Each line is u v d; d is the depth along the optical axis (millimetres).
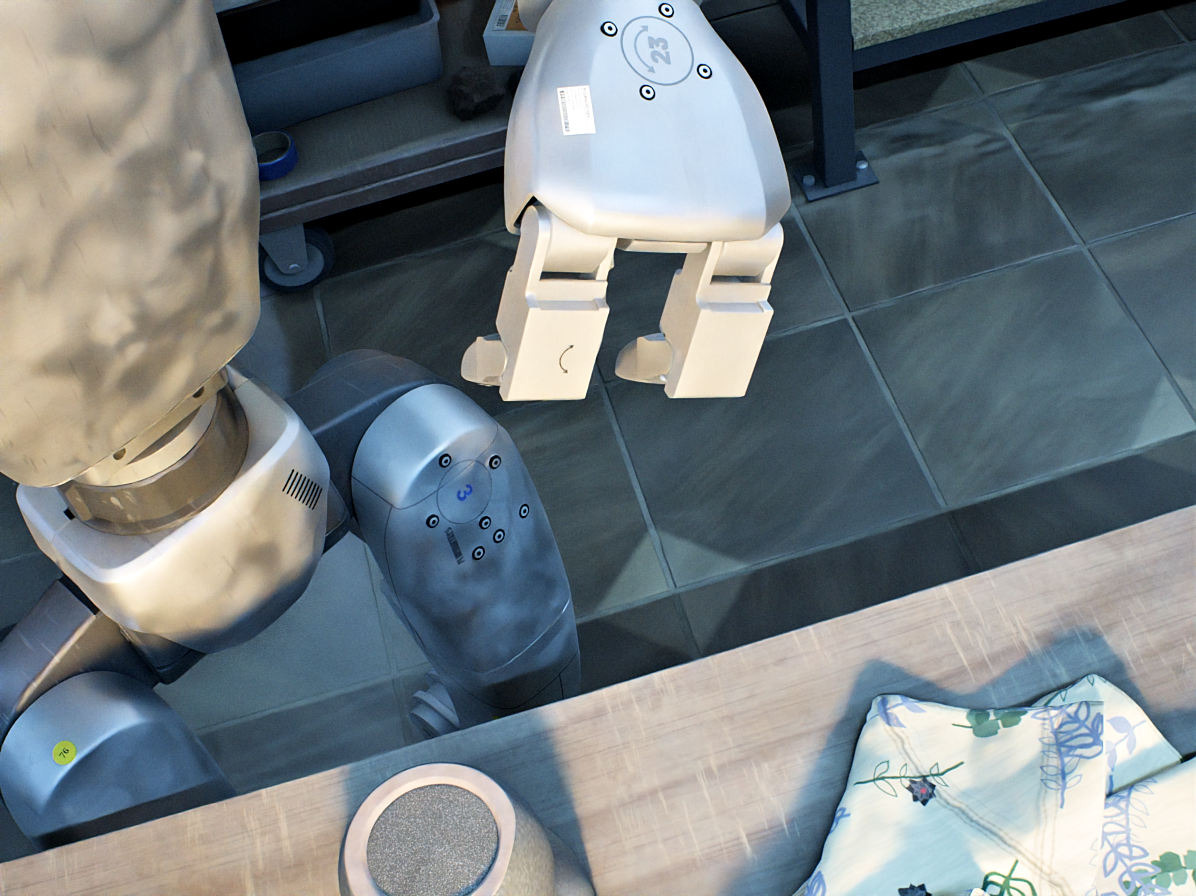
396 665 1593
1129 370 1696
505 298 489
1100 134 1925
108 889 636
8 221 556
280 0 1938
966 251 1833
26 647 768
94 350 624
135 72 564
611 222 463
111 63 550
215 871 636
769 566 1605
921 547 1594
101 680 770
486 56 1905
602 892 610
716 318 500
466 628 891
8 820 1535
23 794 747
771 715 647
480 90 1810
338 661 1602
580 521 1670
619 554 1638
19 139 536
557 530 1666
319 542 809
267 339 1894
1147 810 586
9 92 524
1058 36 2048
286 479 766
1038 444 1653
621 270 1886
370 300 1910
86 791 750
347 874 520
